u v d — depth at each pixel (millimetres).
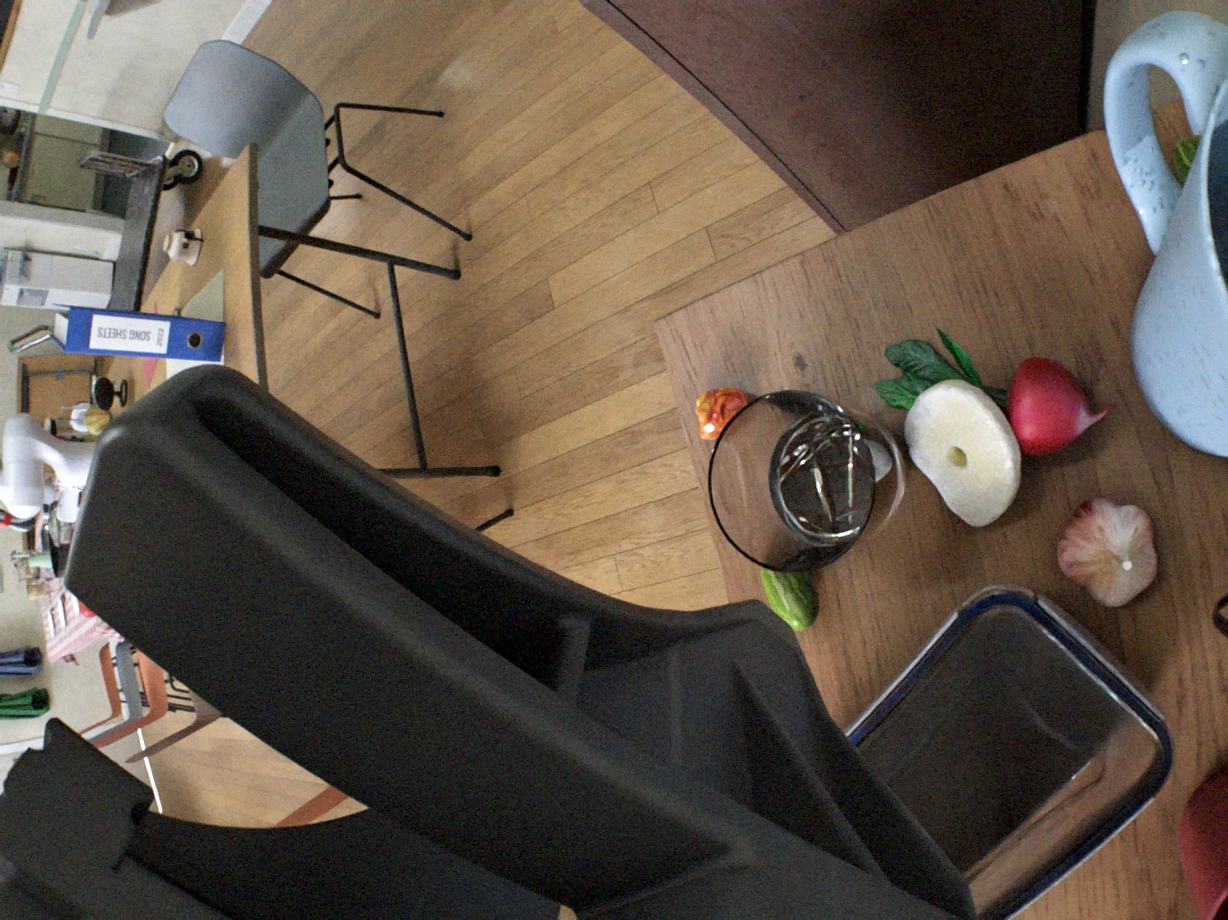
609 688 75
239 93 1429
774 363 409
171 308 1346
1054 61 612
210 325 1100
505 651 61
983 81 651
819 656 396
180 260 1236
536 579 54
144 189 2924
